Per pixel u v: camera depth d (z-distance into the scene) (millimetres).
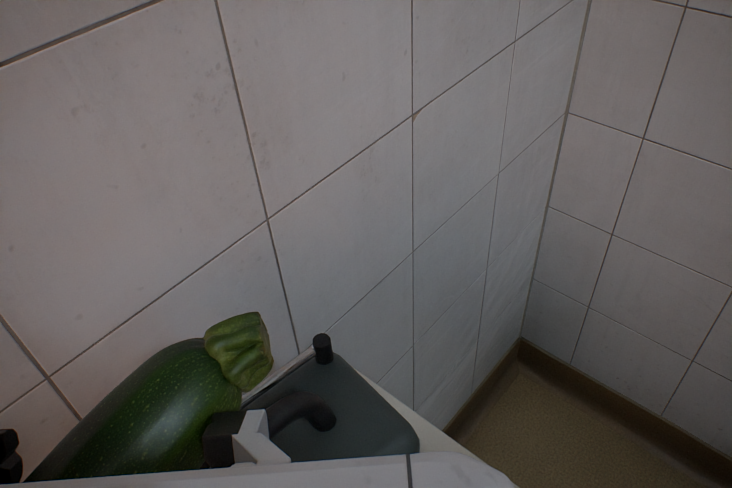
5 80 297
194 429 167
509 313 1212
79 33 316
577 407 1326
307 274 581
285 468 119
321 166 524
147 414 163
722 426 1104
